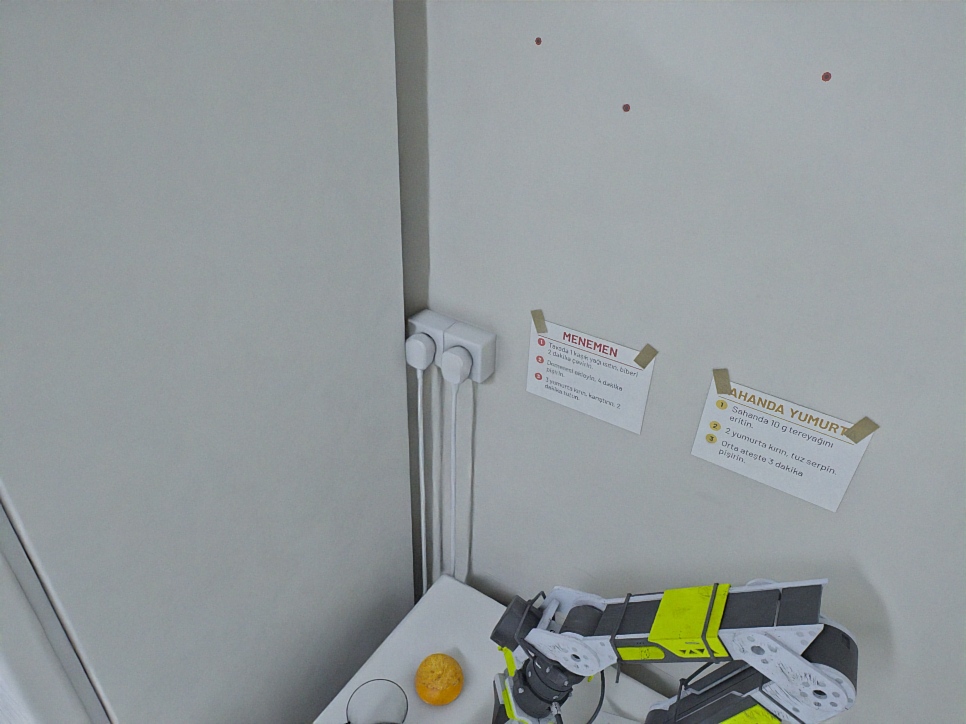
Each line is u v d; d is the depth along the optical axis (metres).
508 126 0.812
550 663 0.765
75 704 0.686
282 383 0.791
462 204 0.902
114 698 0.727
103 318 0.575
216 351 0.692
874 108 0.602
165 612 0.750
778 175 0.670
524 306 0.922
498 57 0.779
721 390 0.811
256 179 0.664
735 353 0.781
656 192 0.747
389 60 0.769
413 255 0.994
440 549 1.305
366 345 0.908
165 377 0.648
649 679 1.132
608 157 0.760
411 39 0.832
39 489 0.576
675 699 0.788
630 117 0.726
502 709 0.880
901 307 0.662
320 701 1.121
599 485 0.995
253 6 0.600
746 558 0.906
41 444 0.564
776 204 0.683
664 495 0.935
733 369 0.792
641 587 1.043
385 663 1.036
